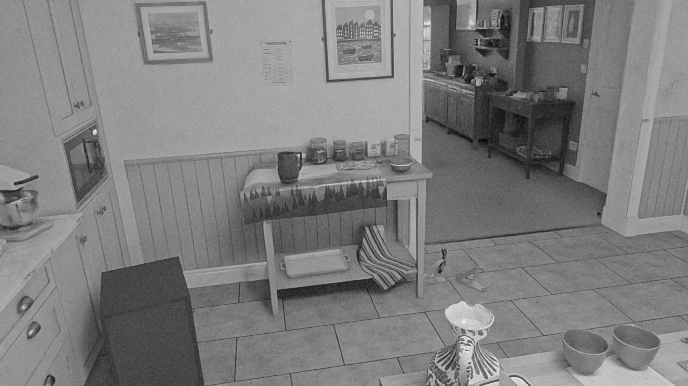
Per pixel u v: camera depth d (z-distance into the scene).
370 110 3.476
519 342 2.880
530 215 4.697
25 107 2.426
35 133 2.471
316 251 3.644
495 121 7.056
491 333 2.974
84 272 2.671
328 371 2.709
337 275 3.283
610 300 3.260
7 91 2.390
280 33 3.211
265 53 3.233
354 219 3.712
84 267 2.663
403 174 3.050
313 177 3.054
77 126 2.760
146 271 2.628
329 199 2.965
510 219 4.625
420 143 3.601
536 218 4.622
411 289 3.498
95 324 2.763
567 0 5.492
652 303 3.206
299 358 2.825
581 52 5.339
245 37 3.182
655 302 3.216
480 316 1.151
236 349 2.931
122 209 3.396
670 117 3.892
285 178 2.960
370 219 3.735
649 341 1.324
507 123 6.854
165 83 3.187
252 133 3.385
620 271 3.618
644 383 1.255
